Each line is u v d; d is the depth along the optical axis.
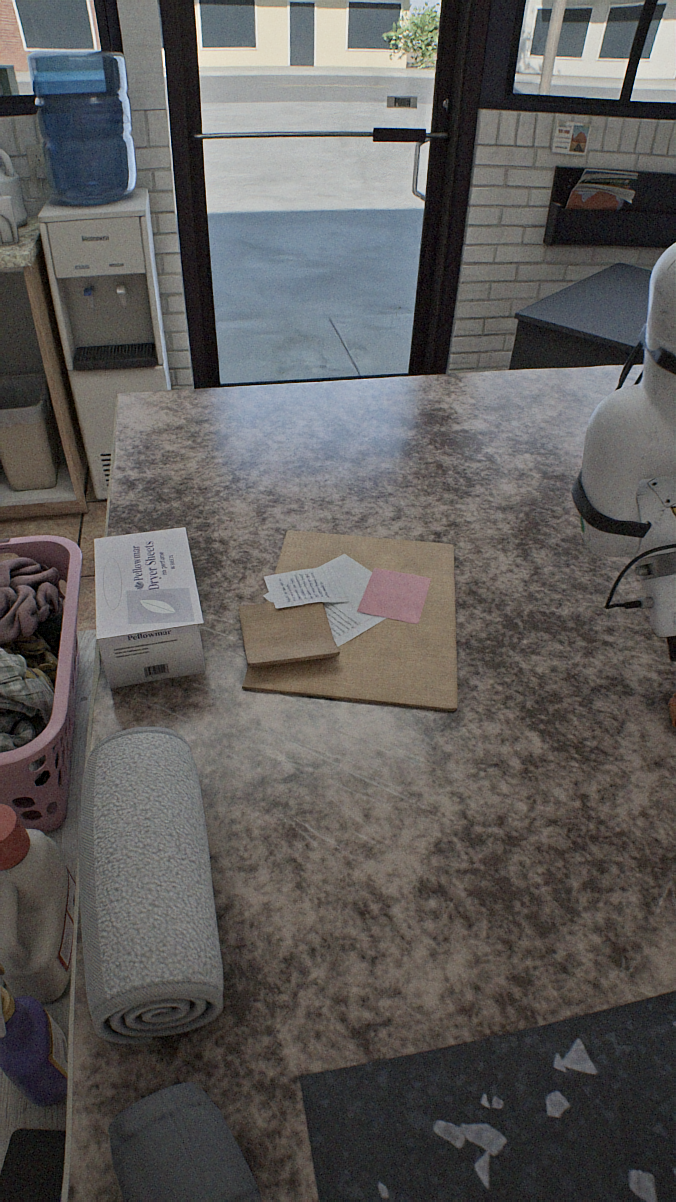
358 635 0.768
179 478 1.016
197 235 2.536
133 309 2.296
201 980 0.442
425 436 1.125
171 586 0.723
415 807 0.613
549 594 0.834
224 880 0.560
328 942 0.525
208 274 2.632
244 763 0.644
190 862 0.495
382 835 0.592
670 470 0.606
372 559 0.874
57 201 2.088
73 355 2.287
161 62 2.038
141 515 0.943
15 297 2.395
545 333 2.018
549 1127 0.431
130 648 0.680
